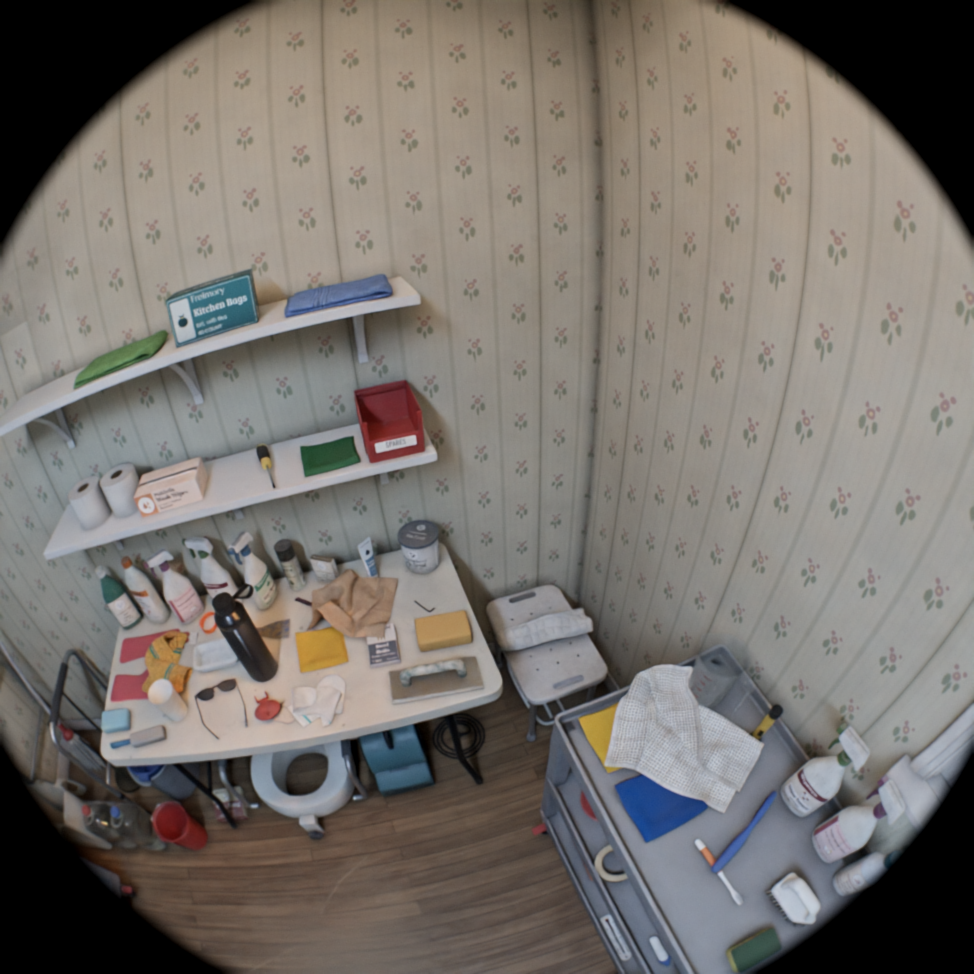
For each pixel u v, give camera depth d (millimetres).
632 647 1654
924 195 350
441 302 1210
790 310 710
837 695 740
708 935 527
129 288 882
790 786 713
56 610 1244
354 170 941
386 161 952
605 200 1142
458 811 1511
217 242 921
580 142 1047
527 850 1371
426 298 1191
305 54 709
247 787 1533
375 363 1246
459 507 1600
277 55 685
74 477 1063
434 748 1735
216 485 1106
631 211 1057
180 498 1033
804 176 552
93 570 1237
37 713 1329
